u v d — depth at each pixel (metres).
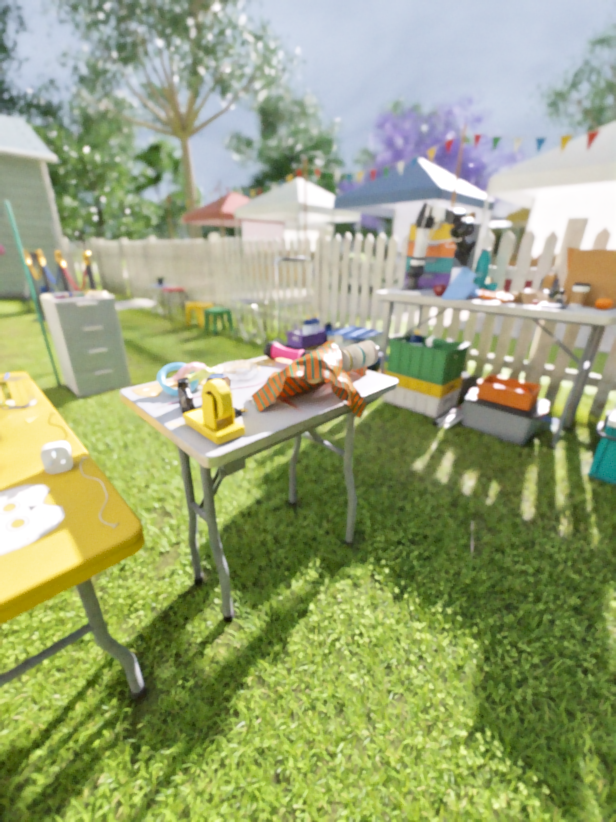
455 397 2.306
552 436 1.975
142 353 3.483
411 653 0.905
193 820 0.635
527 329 2.248
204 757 0.714
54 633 0.921
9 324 4.638
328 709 0.786
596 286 1.630
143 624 0.950
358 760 0.700
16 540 0.579
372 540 1.247
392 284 2.837
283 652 0.903
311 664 0.877
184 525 1.315
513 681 0.821
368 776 0.691
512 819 0.641
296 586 1.081
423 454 1.797
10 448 0.846
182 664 0.874
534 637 0.940
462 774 0.692
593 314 1.474
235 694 0.815
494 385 1.913
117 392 2.496
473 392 2.090
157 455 1.760
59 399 2.361
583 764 0.712
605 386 2.046
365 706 0.787
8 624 0.957
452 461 1.741
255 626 0.964
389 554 1.181
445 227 2.069
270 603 1.028
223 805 0.652
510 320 2.303
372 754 0.718
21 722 0.756
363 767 0.700
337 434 1.987
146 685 0.830
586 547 1.217
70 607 1.002
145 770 0.695
